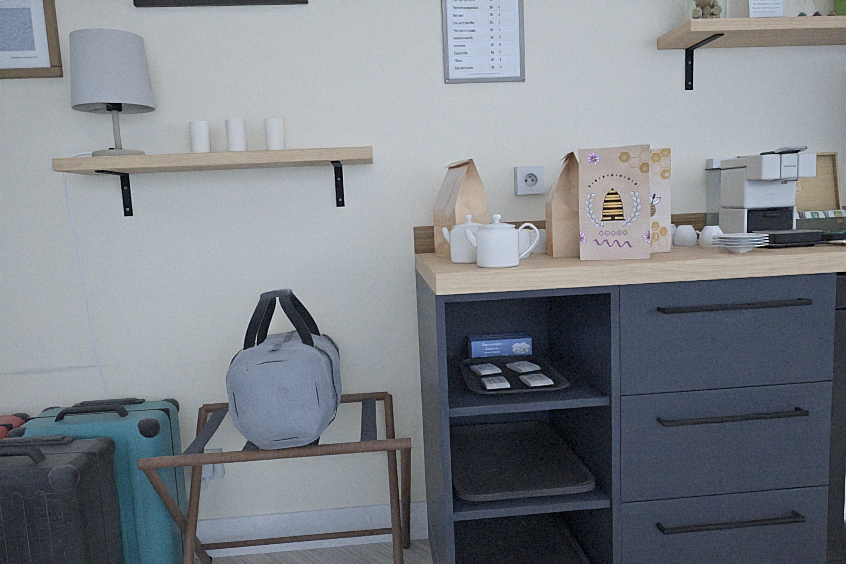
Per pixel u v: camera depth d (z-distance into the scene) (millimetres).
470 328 1871
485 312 1869
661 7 1881
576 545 1652
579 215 1443
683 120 1929
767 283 1404
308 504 1973
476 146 1883
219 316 1877
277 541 1826
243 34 1786
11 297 1818
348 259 1890
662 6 1881
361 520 1982
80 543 1355
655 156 1531
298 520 1964
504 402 1412
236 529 1949
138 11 1755
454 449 1746
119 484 1619
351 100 1835
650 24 1884
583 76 1886
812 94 1955
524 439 1796
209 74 1791
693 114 1929
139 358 1871
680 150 1940
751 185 1610
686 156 1944
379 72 1832
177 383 1890
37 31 1727
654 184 1537
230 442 1926
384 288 1911
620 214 1422
